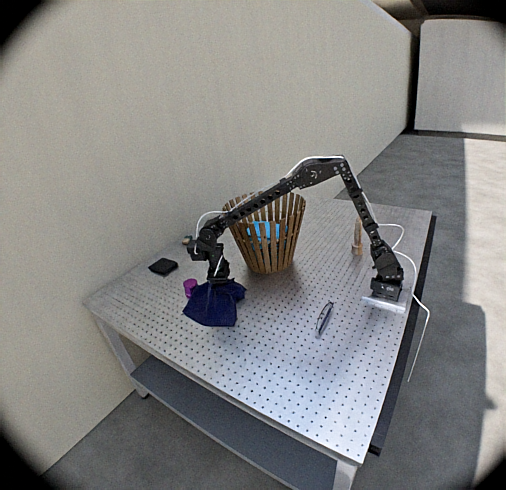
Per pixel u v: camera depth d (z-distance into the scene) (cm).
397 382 72.6
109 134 118.8
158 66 130.7
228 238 154.1
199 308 105.5
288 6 207.8
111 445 128.1
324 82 286.8
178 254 144.5
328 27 271.8
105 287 125.2
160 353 89.8
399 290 97.0
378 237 91.0
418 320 180.1
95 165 116.6
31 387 107.1
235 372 81.5
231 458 120.9
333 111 320.5
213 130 170.8
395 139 664.5
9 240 94.0
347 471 64.1
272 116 220.2
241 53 176.5
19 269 98.5
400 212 160.0
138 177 135.3
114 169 124.3
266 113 212.8
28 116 90.9
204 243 94.6
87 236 119.7
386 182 410.0
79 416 128.5
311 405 70.0
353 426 63.9
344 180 82.8
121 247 134.9
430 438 116.7
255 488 108.9
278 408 70.3
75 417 126.6
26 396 105.3
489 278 205.1
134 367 140.8
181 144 152.9
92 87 107.8
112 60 111.7
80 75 102.6
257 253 113.7
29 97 89.5
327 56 281.8
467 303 186.5
